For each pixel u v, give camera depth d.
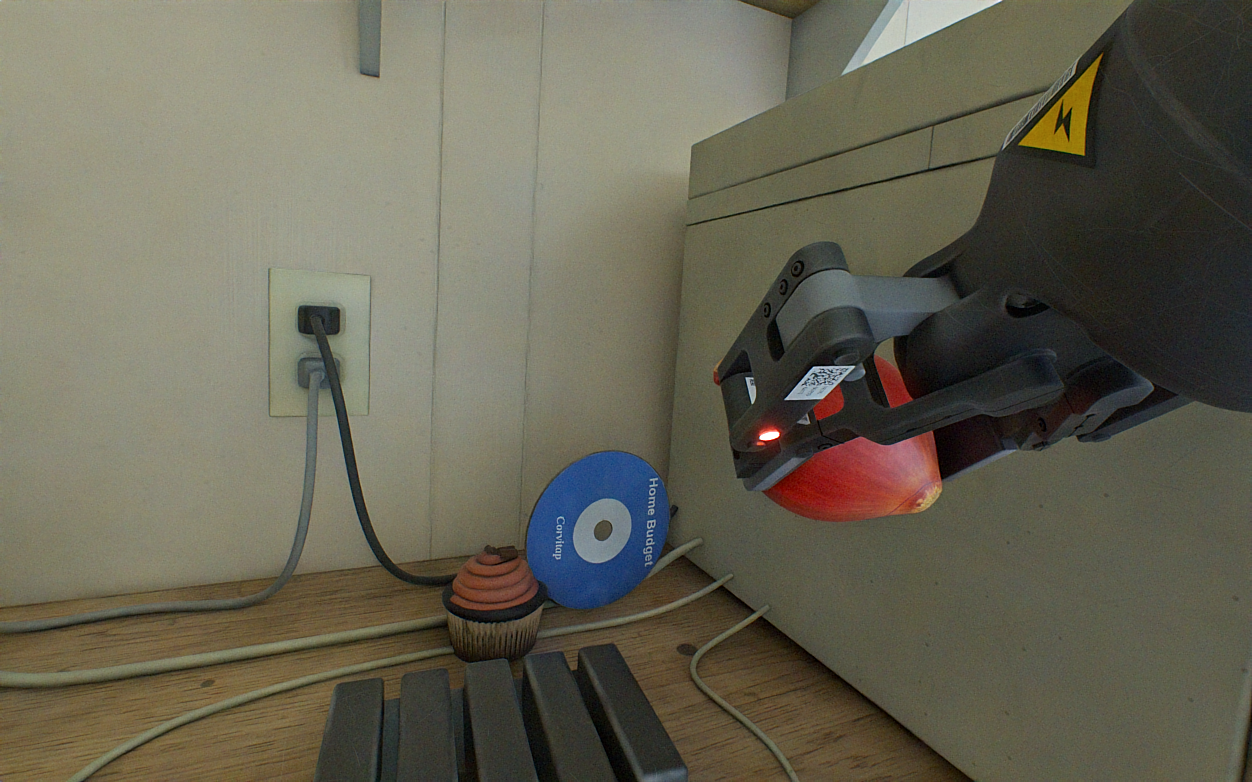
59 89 0.378
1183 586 0.203
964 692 0.274
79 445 0.404
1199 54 0.080
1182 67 0.082
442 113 0.474
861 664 0.330
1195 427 0.200
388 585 0.446
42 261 0.385
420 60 0.463
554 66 0.506
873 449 0.196
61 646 0.347
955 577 0.279
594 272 0.544
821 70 0.558
